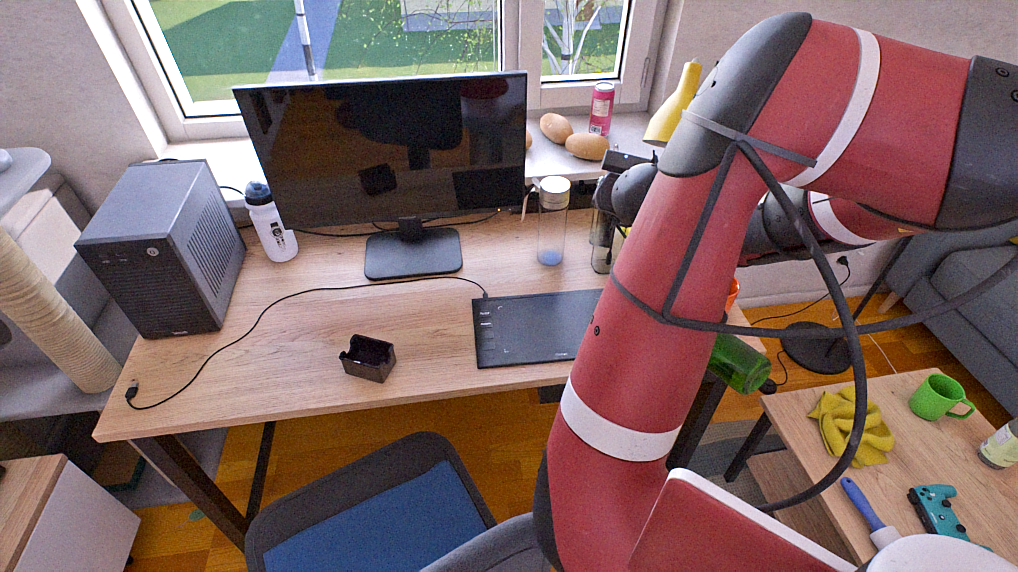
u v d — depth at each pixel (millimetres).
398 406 1811
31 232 1192
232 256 1178
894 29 1420
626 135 1461
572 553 463
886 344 2035
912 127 311
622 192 737
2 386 1233
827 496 1165
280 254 1224
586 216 1391
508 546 563
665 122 990
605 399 418
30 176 983
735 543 287
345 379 1006
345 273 1221
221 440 1678
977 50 1505
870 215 419
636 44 1405
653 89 1509
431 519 1068
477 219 1376
